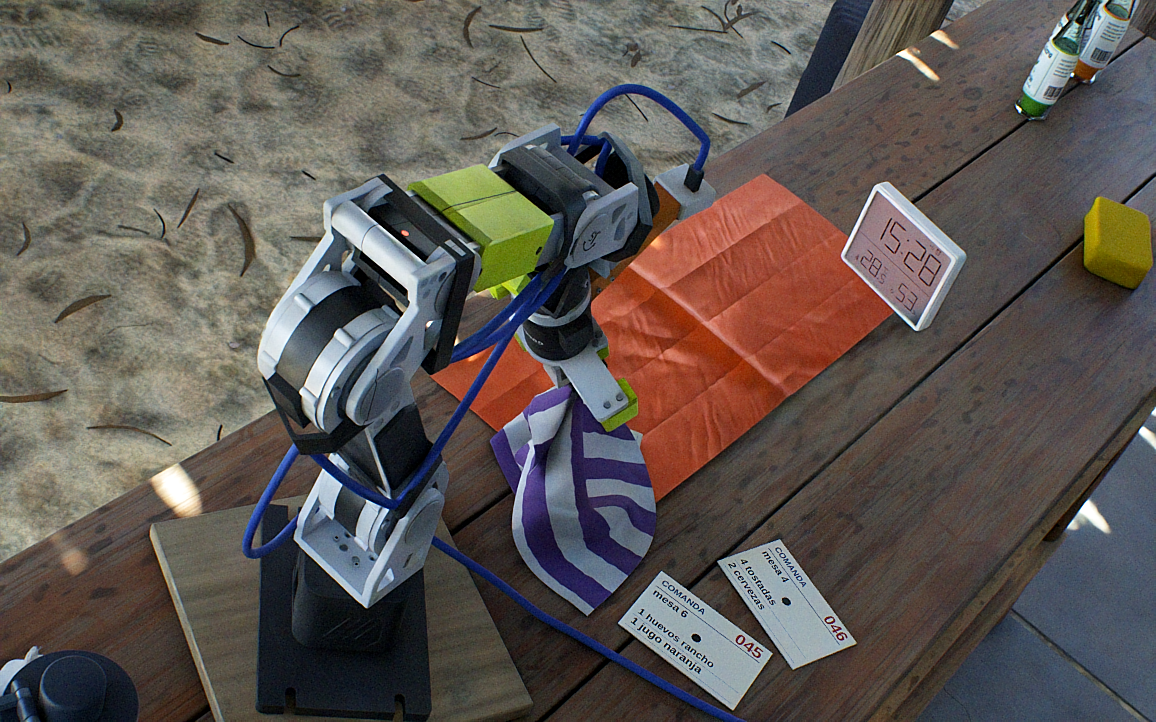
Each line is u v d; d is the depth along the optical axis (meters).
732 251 1.692
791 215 1.773
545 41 3.807
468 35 3.725
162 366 2.706
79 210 2.914
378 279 0.932
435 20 3.733
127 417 2.607
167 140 3.127
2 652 1.107
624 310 1.566
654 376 1.510
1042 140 2.068
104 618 1.149
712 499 1.420
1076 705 2.772
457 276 0.909
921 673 1.906
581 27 3.904
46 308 2.722
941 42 2.181
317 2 3.630
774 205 1.778
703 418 1.488
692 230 1.700
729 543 1.387
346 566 1.129
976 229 1.870
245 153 3.177
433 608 1.222
